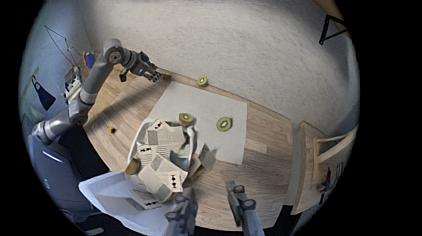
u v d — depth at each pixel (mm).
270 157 281
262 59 318
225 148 329
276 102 396
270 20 204
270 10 180
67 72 616
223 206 185
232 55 377
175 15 353
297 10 108
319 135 230
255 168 264
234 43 338
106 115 391
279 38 225
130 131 357
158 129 293
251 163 280
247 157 298
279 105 394
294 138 371
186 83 544
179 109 438
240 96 496
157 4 335
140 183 194
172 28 407
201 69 504
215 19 305
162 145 272
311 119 287
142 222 64
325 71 131
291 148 281
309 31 119
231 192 79
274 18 190
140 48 592
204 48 416
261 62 328
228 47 362
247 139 347
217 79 499
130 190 154
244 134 361
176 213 54
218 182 249
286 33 196
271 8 172
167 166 219
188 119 364
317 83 190
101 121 366
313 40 124
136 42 567
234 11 251
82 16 584
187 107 446
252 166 272
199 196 218
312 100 244
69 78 522
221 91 514
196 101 468
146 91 501
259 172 250
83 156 697
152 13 379
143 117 404
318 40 104
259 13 211
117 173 174
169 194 160
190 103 460
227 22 293
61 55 547
